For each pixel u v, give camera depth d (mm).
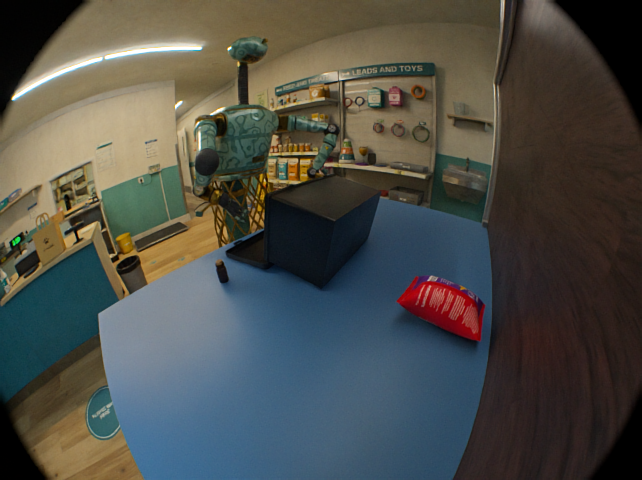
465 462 138
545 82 111
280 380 291
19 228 754
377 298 450
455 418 208
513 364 174
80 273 829
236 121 621
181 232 2848
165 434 184
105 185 1955
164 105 2212
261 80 2615
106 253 1285
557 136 126
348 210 431
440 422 209
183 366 296
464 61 1105
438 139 1705
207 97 3622
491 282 467
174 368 289
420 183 2005
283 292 477
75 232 790
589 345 53
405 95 1649
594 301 61
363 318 402
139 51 916
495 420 143
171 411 220
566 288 108
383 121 1932
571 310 91
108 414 587
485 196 1636
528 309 190
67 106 871
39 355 466
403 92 1643
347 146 2090
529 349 149
